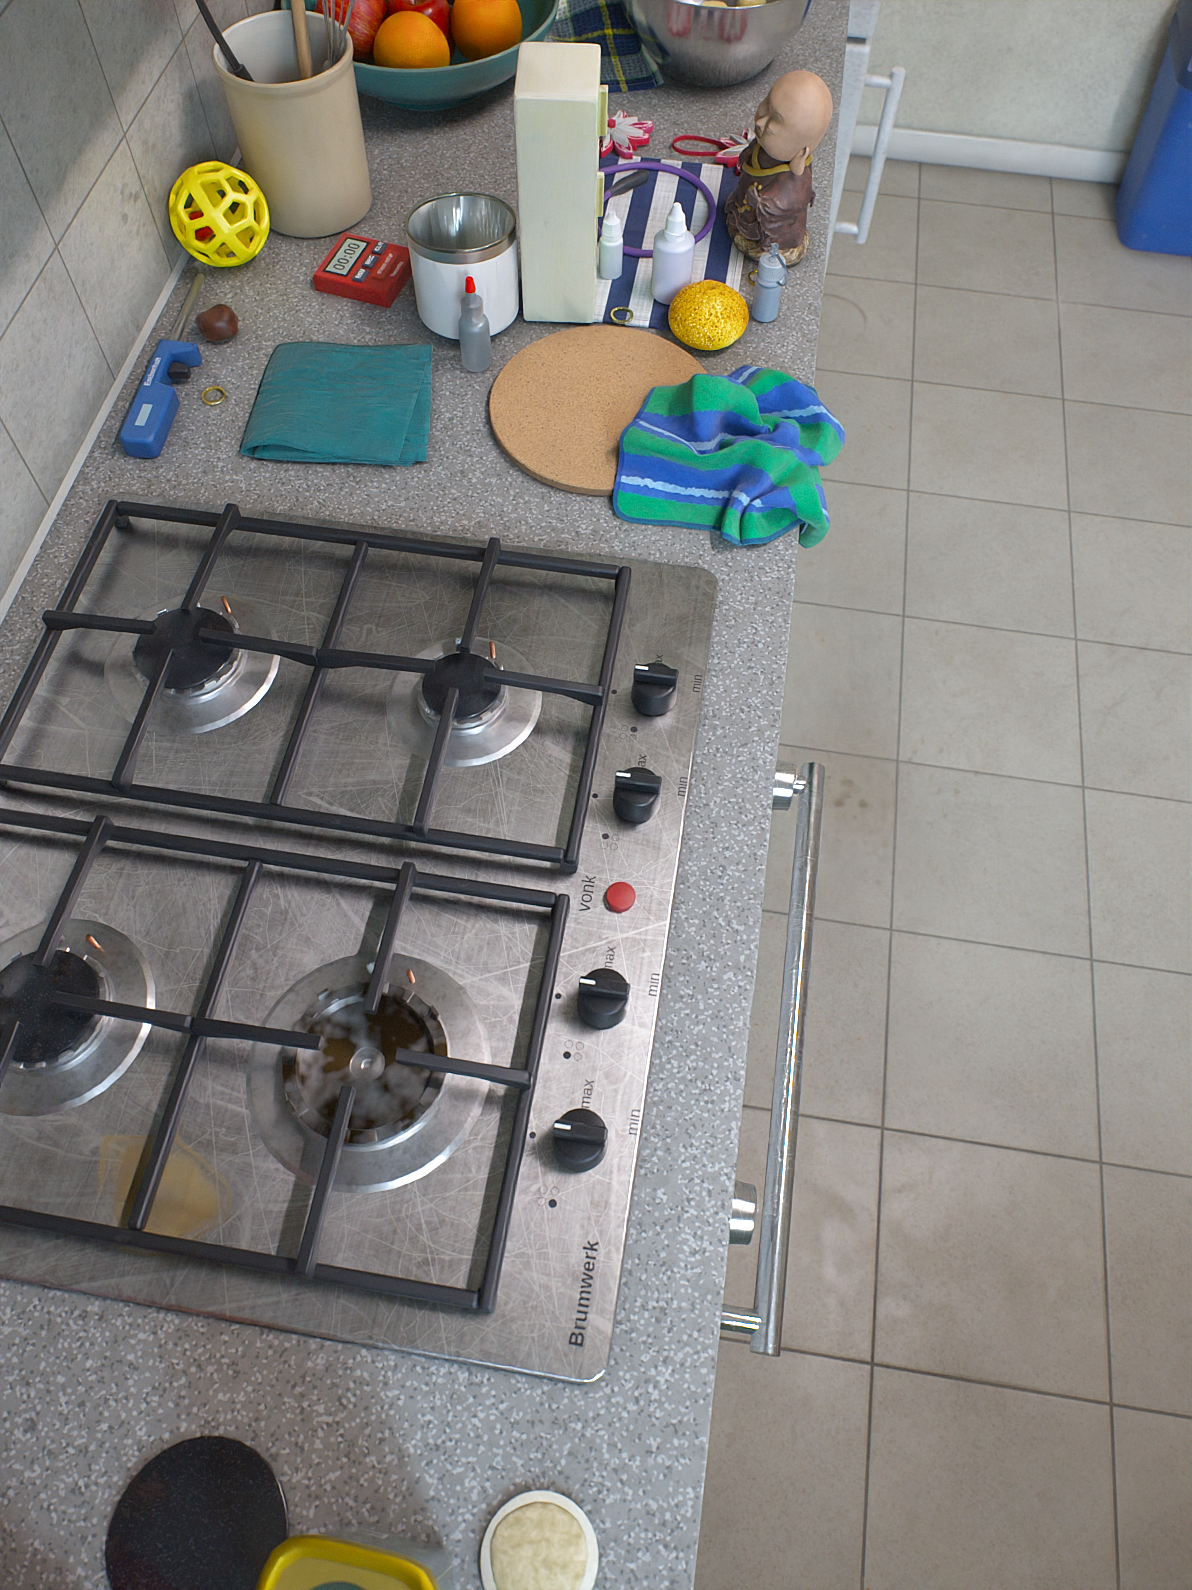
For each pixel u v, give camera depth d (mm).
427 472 991
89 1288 671
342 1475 632
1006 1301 1518
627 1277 683
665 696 848
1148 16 2379
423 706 844
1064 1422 1450
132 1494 623
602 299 1095
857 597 2081
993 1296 1521
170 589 920
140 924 782
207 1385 653
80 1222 667
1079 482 2222
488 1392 653
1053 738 1941
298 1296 671
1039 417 2306
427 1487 630
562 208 976
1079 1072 1667
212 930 780
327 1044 736
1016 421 2299
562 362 1044
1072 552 2137
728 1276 1530
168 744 850
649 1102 733
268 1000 757
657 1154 718
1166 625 2058
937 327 2431
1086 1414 1454
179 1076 709
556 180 954
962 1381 1472
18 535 924
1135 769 1913
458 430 1015
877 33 2493
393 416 1007
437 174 1192
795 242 1110
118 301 1020
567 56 923
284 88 1006
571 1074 735
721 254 1129
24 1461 633
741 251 1127
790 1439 1438
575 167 944
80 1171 703
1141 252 2559
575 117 907
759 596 930
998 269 2524
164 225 1079
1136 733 1947
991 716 1961
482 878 801
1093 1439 1441
